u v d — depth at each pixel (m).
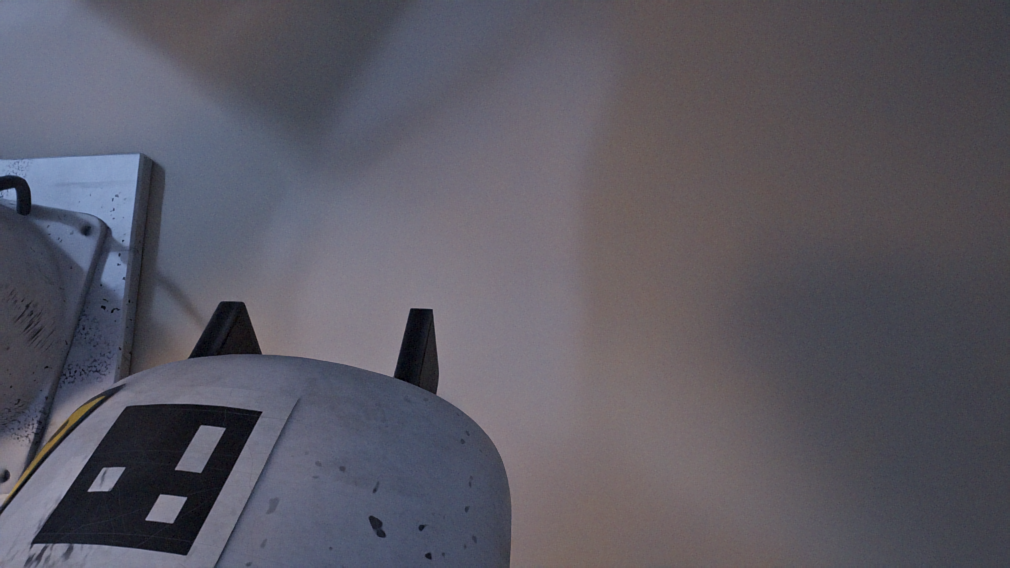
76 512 0.081
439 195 0.323
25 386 0.296
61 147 0.350
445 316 0.310
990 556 0.266
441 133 0.330
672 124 0.318
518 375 0.300
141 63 0.356
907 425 0.279
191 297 0.324
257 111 0.343
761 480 0.281
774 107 0.315
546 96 0.328
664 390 0.292
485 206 0.319
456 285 0.312
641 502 0.284
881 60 0.315
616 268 0.306
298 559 0.076
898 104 0.309
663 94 0.322
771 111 0.315
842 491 0.277
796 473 0.280
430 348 0.127
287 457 0.085
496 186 0.321
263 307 0.320
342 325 0.314
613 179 0.315
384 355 0.309
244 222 0.330
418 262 0.316
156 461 0.084
